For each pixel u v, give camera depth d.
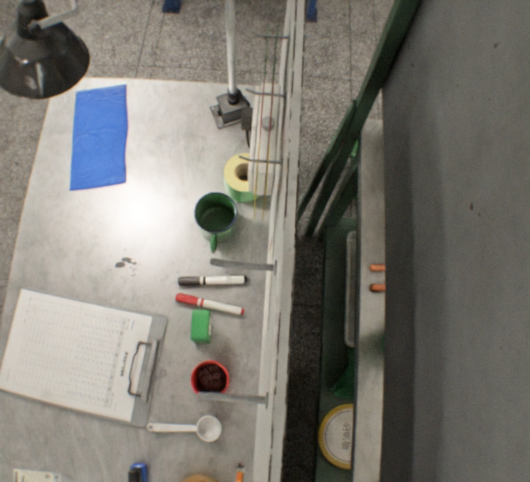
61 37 0.642
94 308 0.938
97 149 1.038
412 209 0.644
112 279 0.960
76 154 1.034
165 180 1.024
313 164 1.877
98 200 1.007
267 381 0.506
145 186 1.018
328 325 1.504
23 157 1.854
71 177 1.019
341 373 1.463
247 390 0.907
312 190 1.366
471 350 0.430
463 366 0.443
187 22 2.061
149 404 0.891
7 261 1.731
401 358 0.638
